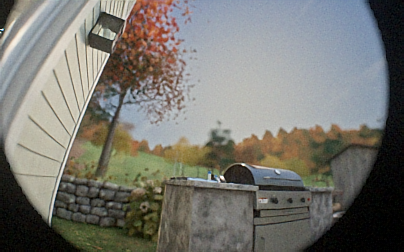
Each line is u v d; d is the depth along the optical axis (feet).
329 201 5.609
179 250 3.379
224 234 3.567
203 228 3.447
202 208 3.640
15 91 1.584
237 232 3.710
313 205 5.151
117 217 8.984
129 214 8.136
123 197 9.655
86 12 2.673
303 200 4.744
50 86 2.368
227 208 3.883
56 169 3.829
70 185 8.717
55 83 2.541
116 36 3.615
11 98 1.536
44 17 1.955
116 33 3.615
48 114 2.587
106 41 3.487
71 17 2.328
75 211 8.204
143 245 6.760
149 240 7.603
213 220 3.617
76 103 4.238
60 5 2.166
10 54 1.503
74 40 2.759
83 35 3.113
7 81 1.521
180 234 3.583
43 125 2.460
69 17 2.264
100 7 3.472
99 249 5.224
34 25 1.798
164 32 20.764
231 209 3.913
